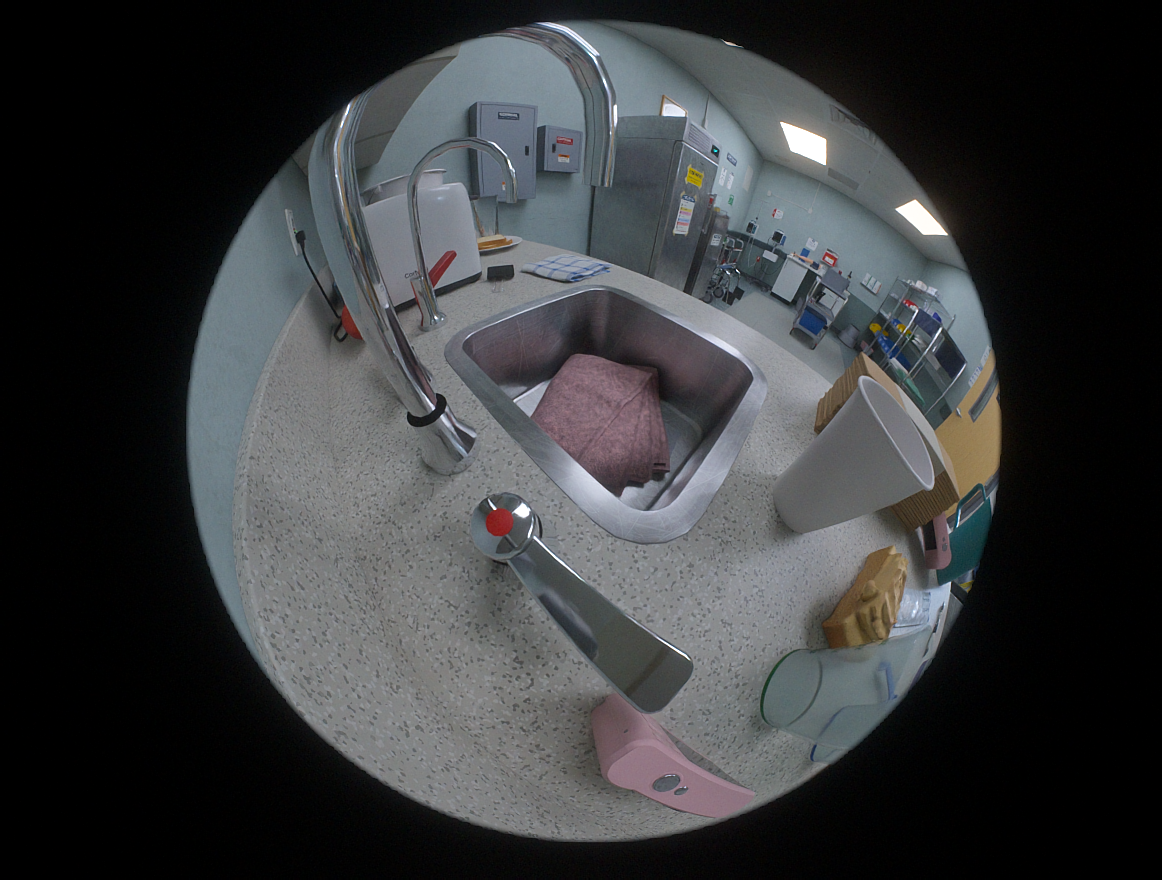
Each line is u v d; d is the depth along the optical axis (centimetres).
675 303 38.2
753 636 10.9
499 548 8.4
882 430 7.3
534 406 40.4
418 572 11.9
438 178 38.4
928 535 11.5
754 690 8.5
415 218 16.7
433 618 10.4
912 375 153.2
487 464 17.2
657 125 72.9
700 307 38.8
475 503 15.3
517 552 8.5
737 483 18.0
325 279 31.6
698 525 15.7
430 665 8.6
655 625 11.7
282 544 5.1
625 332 41.3
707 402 37.0
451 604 11.2
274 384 8.8
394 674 6.4
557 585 8.1
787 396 26.1
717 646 10.7
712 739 6.6
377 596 10.3
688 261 166.3
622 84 64.0
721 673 9.6
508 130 63.6
